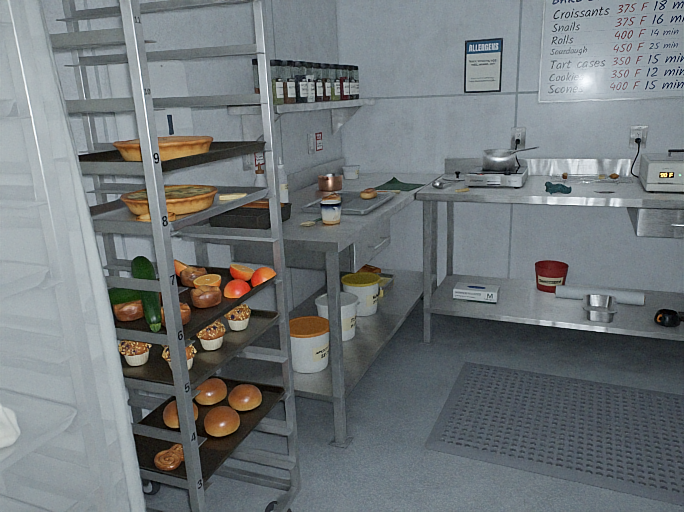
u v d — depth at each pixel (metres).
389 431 2.392
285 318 1.689
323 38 3.407
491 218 3.544
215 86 2.440
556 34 3.119
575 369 2.850
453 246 3.645
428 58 3.420
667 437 2.262
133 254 2.053
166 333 1.249
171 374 1.374
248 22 2.643
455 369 2.897
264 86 1.502
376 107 3.626
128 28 1.031
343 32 3.573
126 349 1.395
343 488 2.059
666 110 3.030
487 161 3.096
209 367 1.402
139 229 1.182
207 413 1.576
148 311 1.251
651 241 3.235
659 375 2.761
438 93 3.455
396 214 3.777
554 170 3.303
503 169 3.067
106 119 1.893
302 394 2.322
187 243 2.336
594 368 2.852
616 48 3.030
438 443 2.280
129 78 1.855
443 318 3.549
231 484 2.106
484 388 2.682
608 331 2.807
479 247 3.624
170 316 1.190
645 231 2.602
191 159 1.225
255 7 1.450
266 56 1.483
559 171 3.294
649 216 2.578
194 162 1.241
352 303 2.716
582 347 3.084
